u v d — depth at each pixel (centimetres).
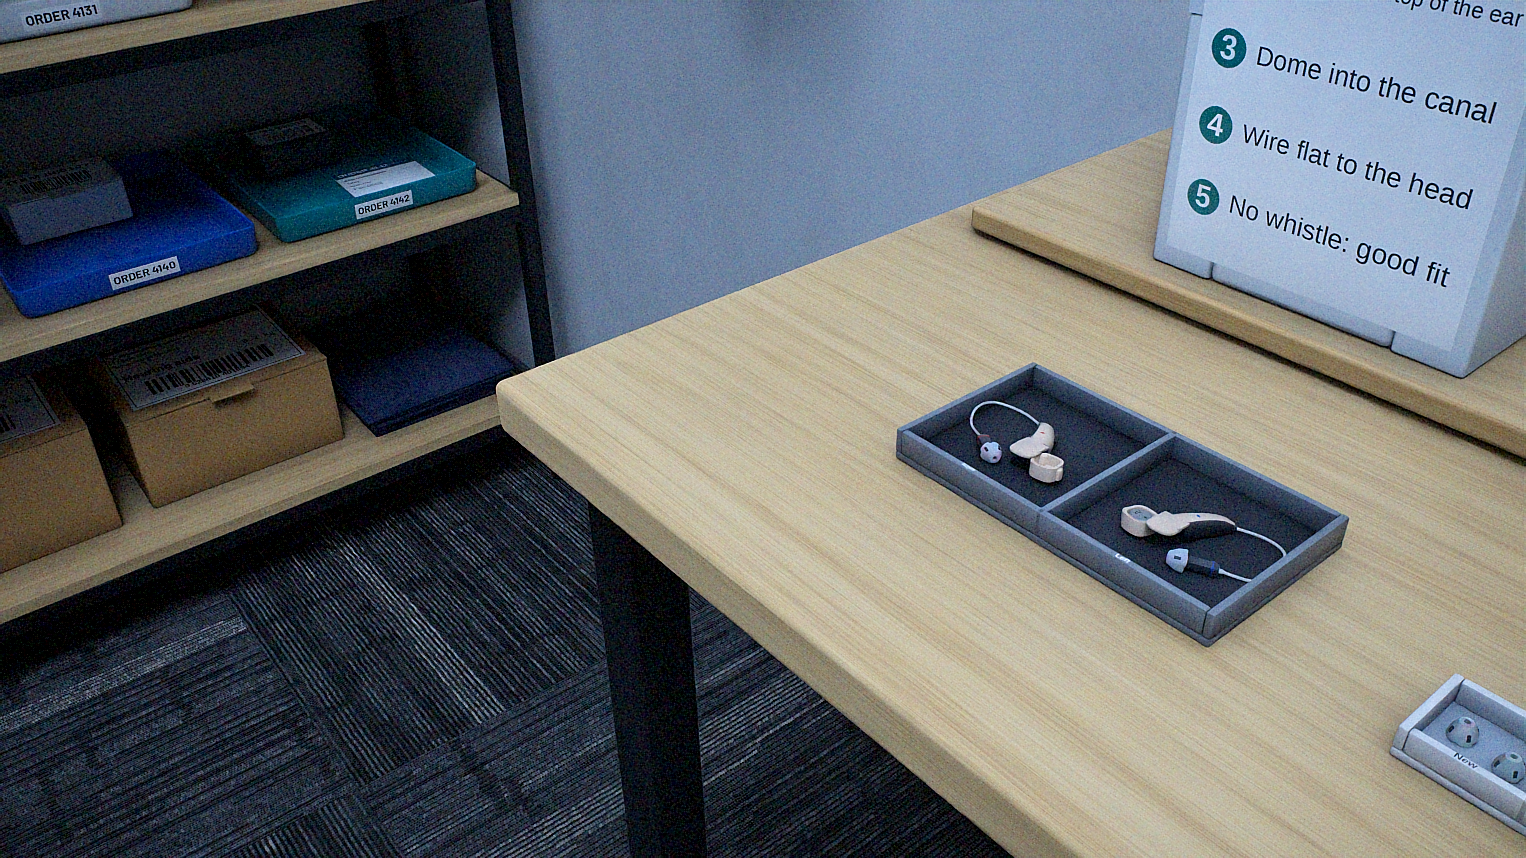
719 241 132.6
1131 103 86.1
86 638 152.0
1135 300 57.9
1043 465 45.8
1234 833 32.7
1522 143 43.5
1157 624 39.5
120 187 147.6
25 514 139.5
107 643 151.2
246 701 142.5
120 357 156.9
